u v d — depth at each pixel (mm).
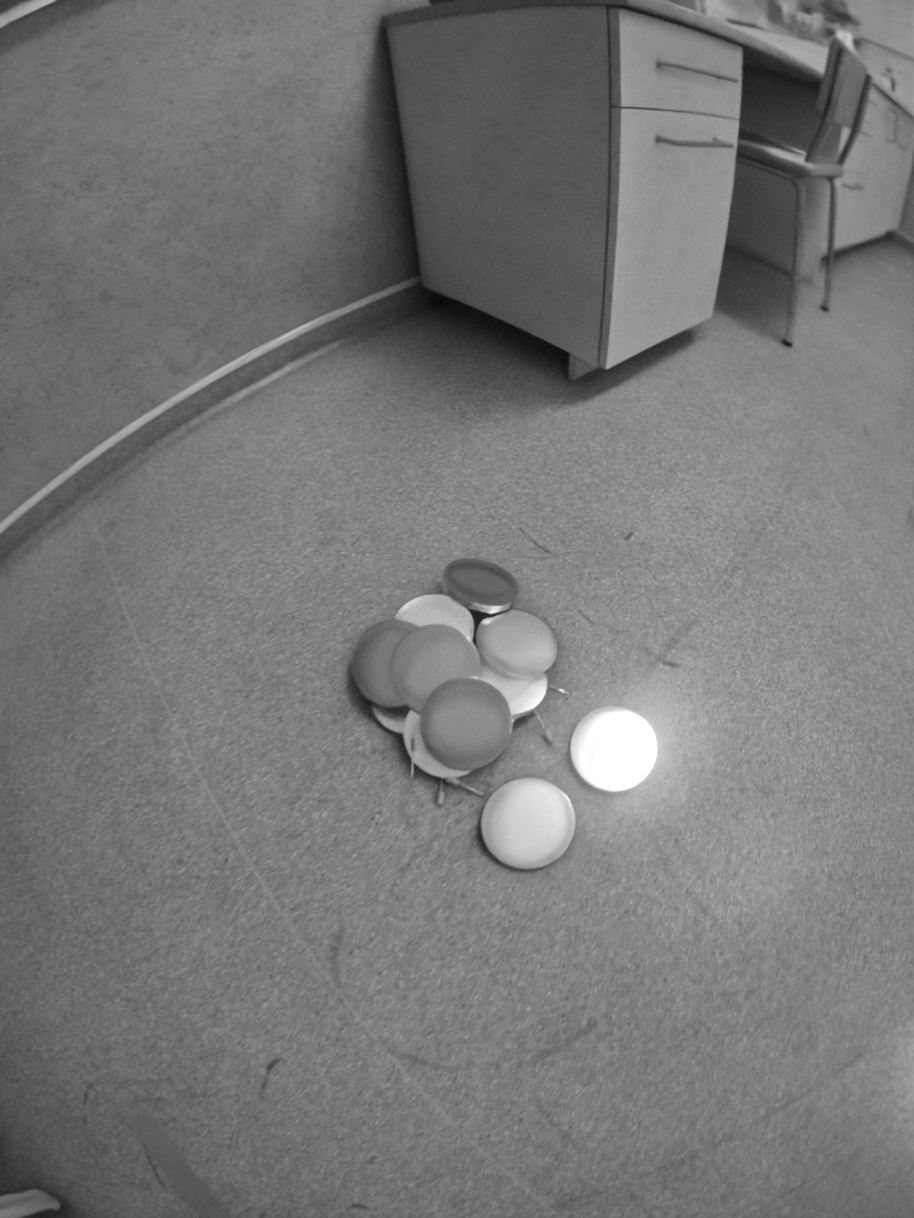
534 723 625
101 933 507
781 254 1288
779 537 736
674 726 602
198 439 998
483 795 585
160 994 468
